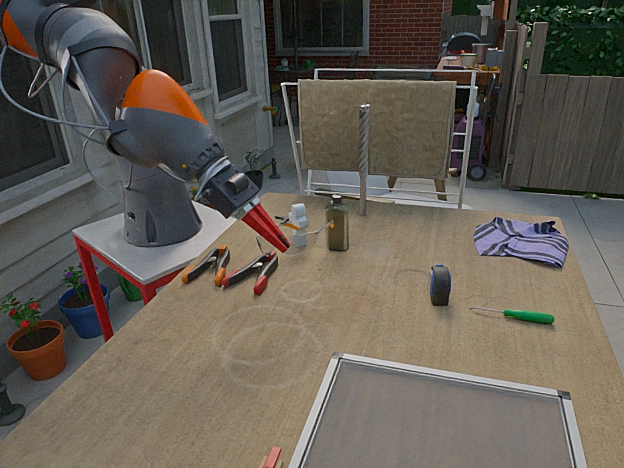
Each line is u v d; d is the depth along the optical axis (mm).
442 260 1100
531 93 3447
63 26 805
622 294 2429
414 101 1398
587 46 7235
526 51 3352
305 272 1069
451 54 5543
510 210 3451
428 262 1093
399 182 4054
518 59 3577
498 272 1044
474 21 6797
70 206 2270
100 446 652
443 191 2545
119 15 4237
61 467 622
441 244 1172
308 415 694
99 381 769
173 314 935
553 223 1184
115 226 1475
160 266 1235
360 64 7544
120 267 1259
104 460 631
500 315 901
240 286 1023
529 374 755
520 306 925
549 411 685
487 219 1299
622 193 3567
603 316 2266
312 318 911
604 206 3470
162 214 1325
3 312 1830
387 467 611
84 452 643
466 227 1256
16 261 2008
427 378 753
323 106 1488
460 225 1269
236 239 1231
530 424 665
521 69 3413
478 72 4111
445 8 7587
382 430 664
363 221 1310
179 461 628
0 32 843
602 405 691
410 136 1446
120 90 862
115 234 1421
